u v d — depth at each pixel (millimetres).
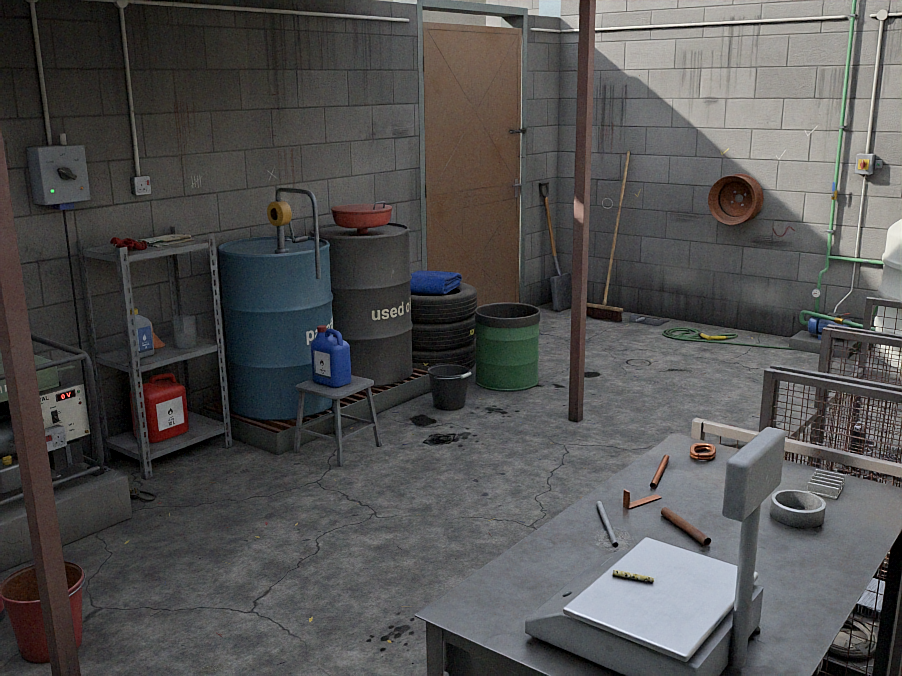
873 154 5847
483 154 6574
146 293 4530
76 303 4165
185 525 3826
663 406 5160
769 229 6426
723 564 1679
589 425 4888
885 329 5303
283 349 4579
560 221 7493
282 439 4544
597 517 2093
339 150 5423
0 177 2265
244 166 4883
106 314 4372
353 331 5075
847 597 1755
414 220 6080
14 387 2395
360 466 4399
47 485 2505
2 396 3486
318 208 5365
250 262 4455
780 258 6424
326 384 4455
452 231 6433
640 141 6889
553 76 7133
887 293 5282
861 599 2768
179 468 4401
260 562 3521
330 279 4783
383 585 3348
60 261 4141
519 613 1717
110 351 4391
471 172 6496
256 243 4837
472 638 1642
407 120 5860
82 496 3688
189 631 3077
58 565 2572
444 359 5675
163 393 4382
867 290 6104
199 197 4686
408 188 5978
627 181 7032
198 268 4754
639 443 4635
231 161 4809
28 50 3868
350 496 4078
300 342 4604
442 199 6278
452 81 6159
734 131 6424
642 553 1723
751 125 6339
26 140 3926
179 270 4663
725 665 1530
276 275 4470
